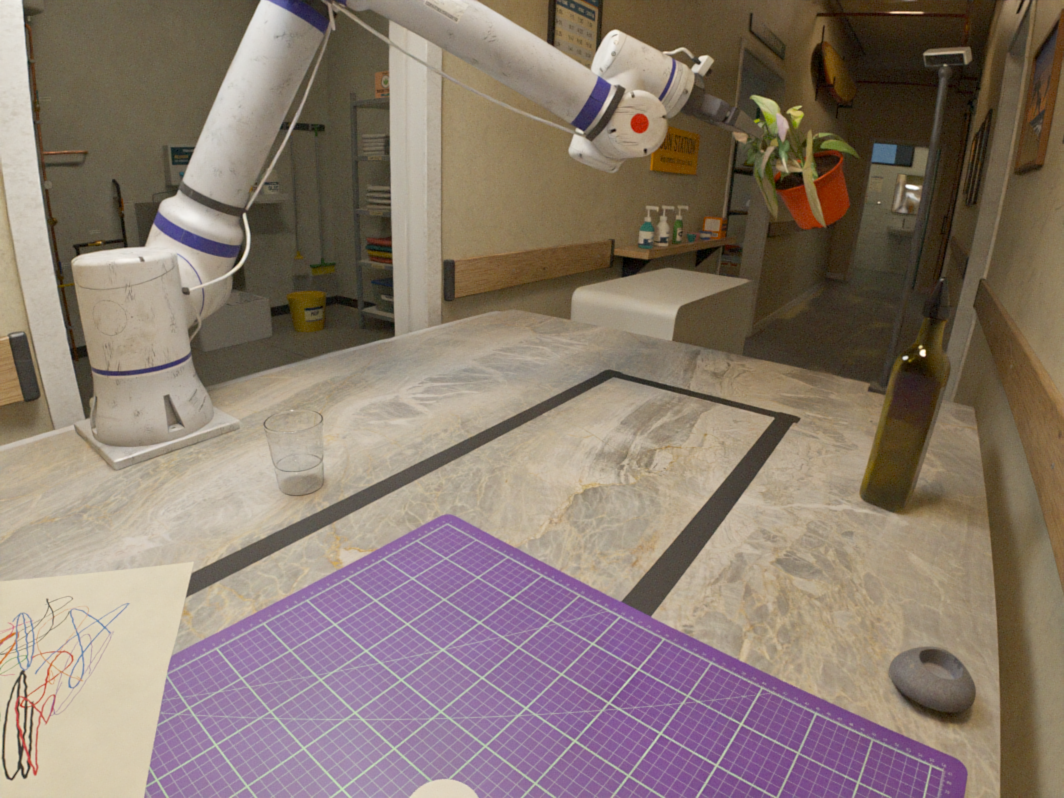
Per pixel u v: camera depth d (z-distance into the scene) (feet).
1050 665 1.777
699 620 1.887
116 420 2.727
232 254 3.336
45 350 3.081
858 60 23.913
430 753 1.379
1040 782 1.492
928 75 23.724
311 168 16.474
